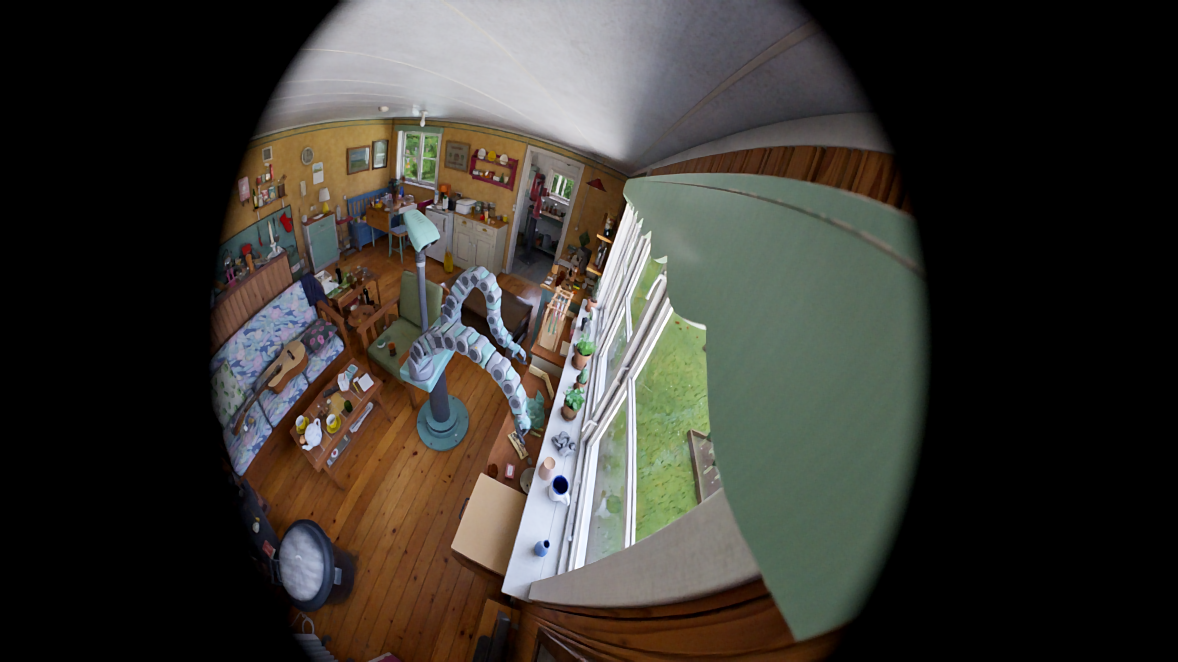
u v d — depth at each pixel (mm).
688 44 131
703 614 108
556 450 1128
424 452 1674
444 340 991
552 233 5320
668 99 284
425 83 557
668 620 134
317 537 595
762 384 70
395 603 844
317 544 570
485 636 590
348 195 2616
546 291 2436
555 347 1932
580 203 3314
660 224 296
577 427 1269
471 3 137
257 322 750
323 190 1954
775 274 73
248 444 499
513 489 1022
